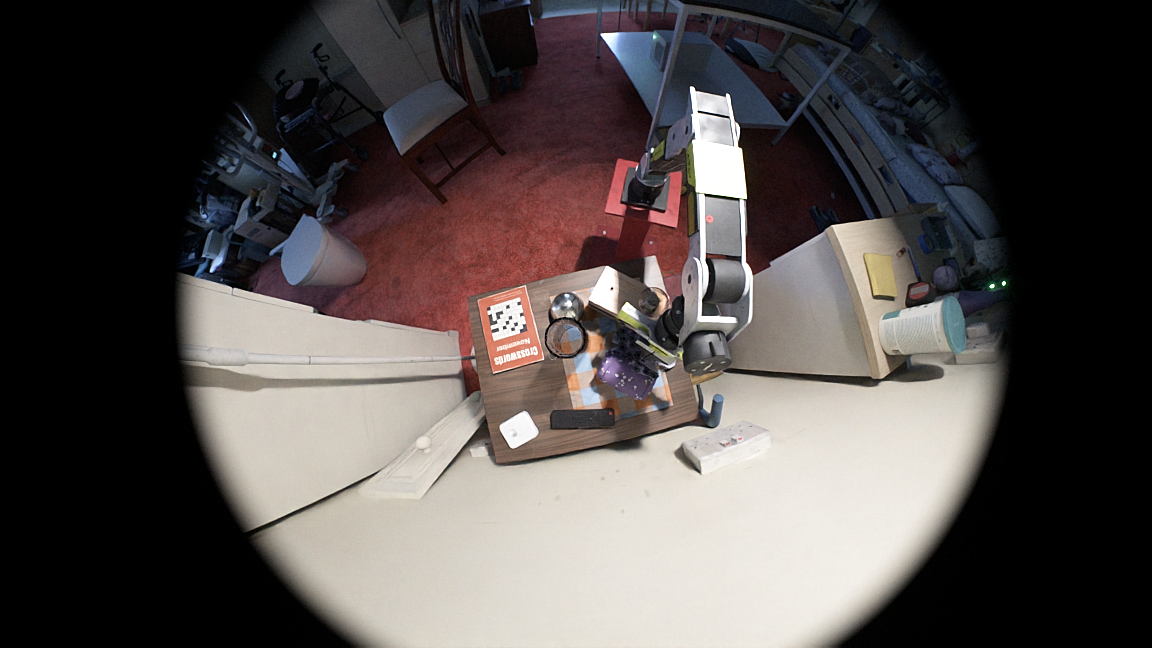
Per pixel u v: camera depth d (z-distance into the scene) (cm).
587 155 143.8
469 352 117.5
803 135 156.0
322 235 85.5
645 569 18.1
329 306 122.2
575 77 164.2
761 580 12.5
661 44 119.6
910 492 11.6
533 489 40.5
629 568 18.7
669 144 36.7
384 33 77.3
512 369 55.3
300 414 33.2
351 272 110.2
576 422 51.2
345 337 52.0
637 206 68.9
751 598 11.2
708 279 26.6
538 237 131.0
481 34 128.3
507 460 50.7
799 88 122.4
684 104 127.7
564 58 172.1
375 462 49.4
